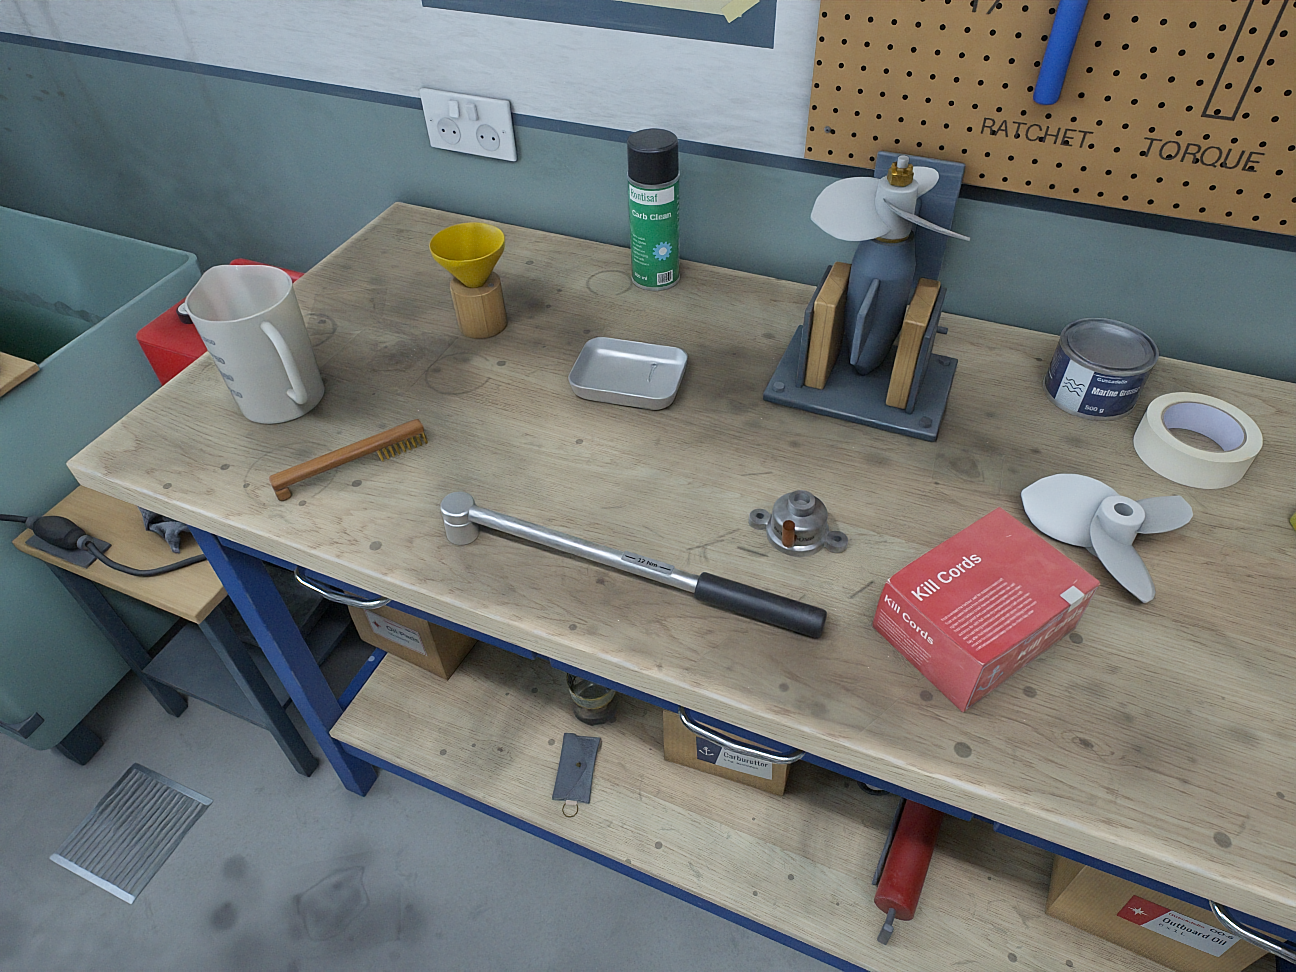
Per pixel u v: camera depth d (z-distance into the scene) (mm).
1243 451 888
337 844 1569
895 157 1008
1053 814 670
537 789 1376
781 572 844
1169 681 748
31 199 1833
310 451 985
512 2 1112
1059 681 751
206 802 1631
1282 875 634
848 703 742
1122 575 789
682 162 1167
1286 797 674
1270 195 897
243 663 1400
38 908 1505
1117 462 937
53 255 1773
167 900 1509
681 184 1190
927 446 962
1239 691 740
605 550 823
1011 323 1131
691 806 1349
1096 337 985
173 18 1354
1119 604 806
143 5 1360
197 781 1662
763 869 1279
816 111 1027
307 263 1614
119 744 1721
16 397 1341
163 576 1313
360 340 1133
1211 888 646
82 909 1502
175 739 1726
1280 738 709
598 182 1241
